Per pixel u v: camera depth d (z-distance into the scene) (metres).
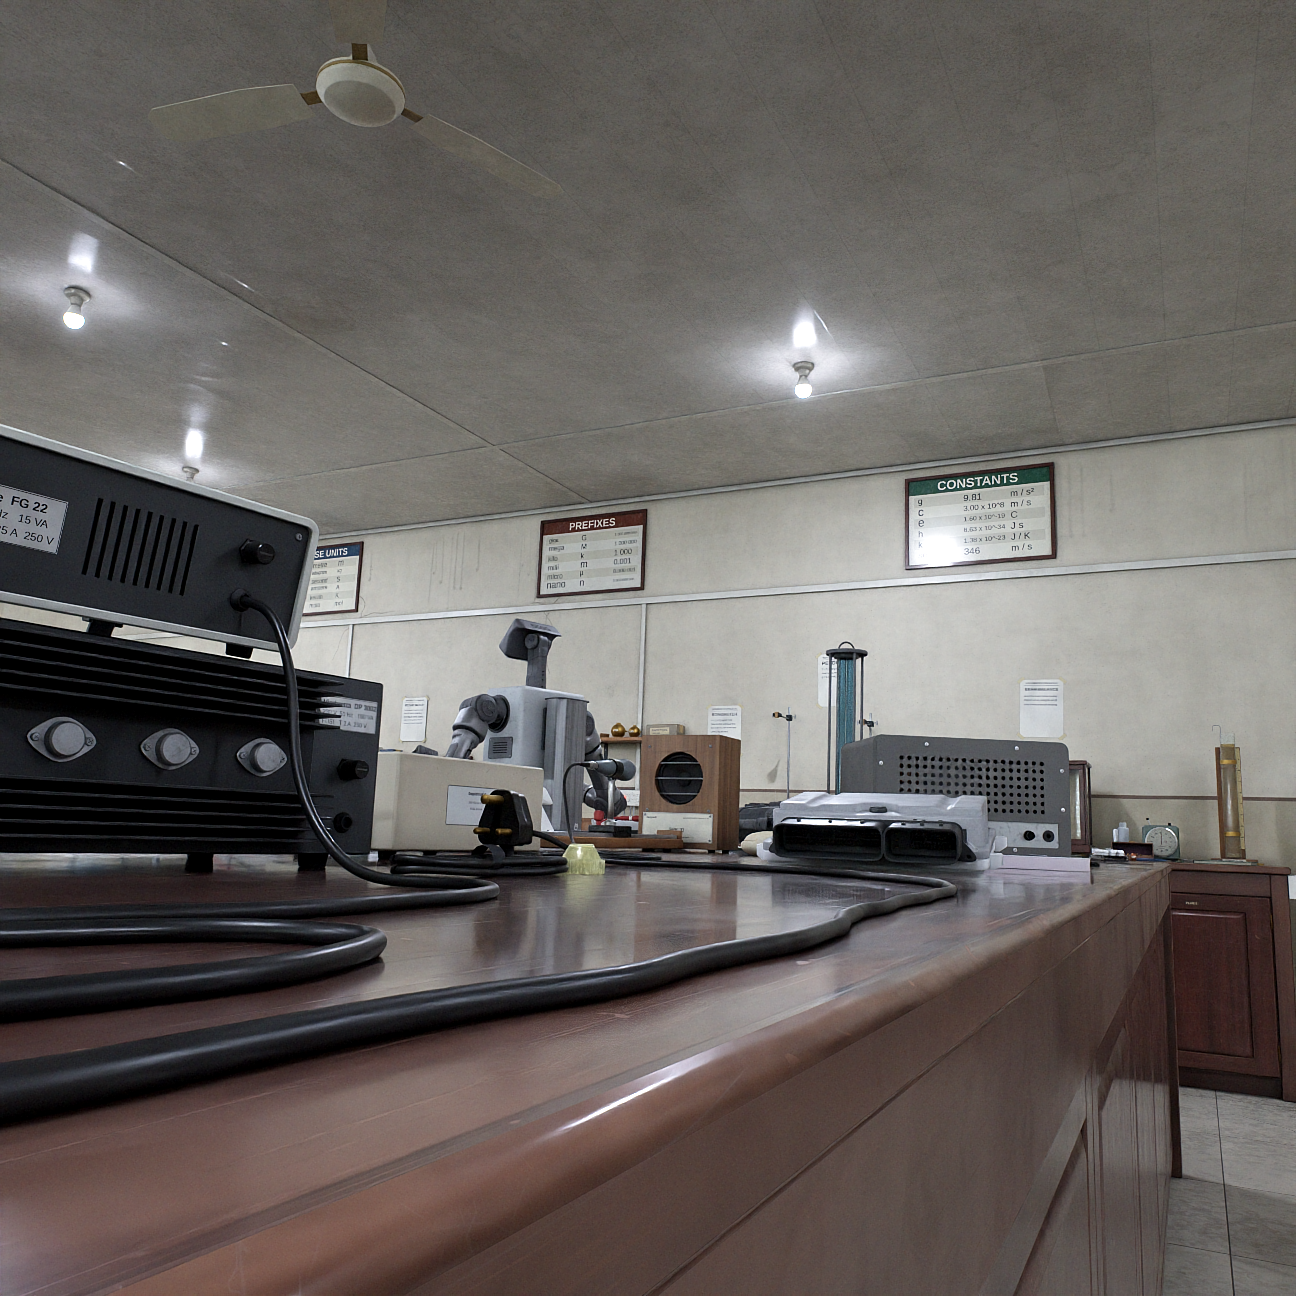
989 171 3.342
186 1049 0.135
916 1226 0.292
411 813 1.004
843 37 2.806
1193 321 4.239
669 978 0.239
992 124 3.124
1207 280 3.932
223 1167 0.105
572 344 4.642
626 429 5.601
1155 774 5.168
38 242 3.969
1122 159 3.260
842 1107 0.211
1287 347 4.427
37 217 3.801
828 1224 0.225
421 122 2.700
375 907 0.406
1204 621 5.183
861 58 2.879
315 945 0.294
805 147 3.259
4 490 0.574
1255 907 4.210
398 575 7.532
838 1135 0.208
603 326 4.465
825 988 0.247
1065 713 5.398
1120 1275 1.156
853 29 2.777
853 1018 0.231
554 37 2.844
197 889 0.499
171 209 3.720
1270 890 4.210
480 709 3.428
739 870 1.056
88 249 4.005
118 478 0.622
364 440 5.905
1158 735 5.190
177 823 0.663
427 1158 0.111
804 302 4.203
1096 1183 0.966
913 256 3.844
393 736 7.313
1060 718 5.403
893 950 0.339
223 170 3.484
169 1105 0.127
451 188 3.536
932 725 5.686
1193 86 2.938
